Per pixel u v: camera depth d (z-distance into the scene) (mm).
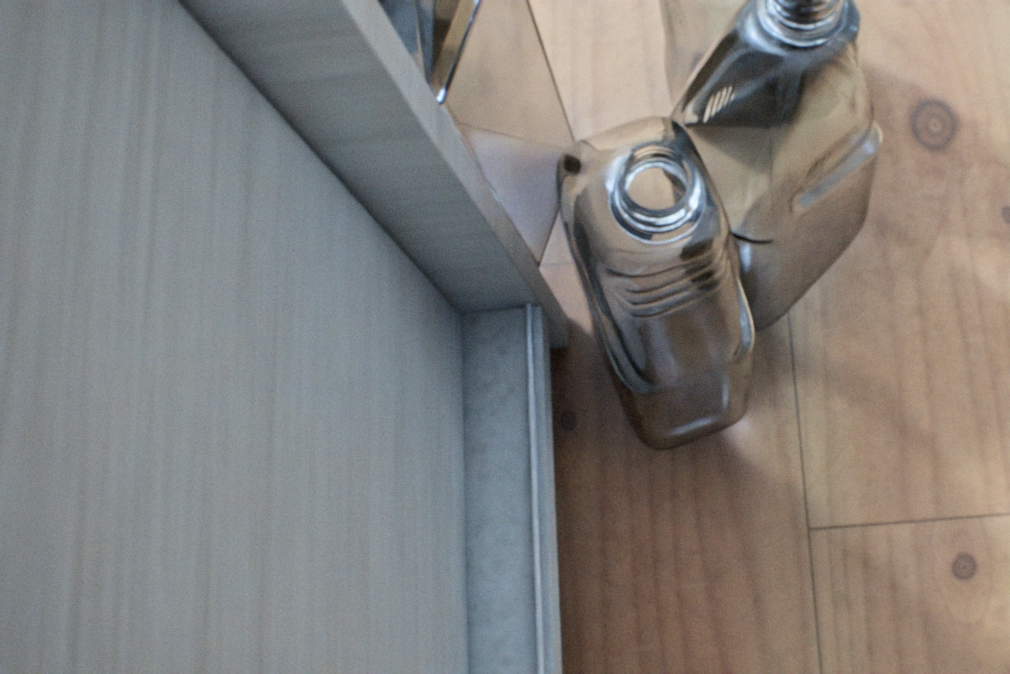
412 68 376
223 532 302
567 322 651
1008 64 671
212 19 316
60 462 233
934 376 629
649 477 628
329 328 392
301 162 378
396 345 464
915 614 598
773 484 621
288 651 336
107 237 258
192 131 303
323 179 397
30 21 235
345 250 414
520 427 560
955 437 620
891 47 680
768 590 608
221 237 315
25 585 219
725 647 602
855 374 633
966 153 660
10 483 217
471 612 540
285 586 338
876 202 657
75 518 237
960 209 651
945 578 602
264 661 319
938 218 651
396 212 453
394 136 390
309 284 377
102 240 256
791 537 614
